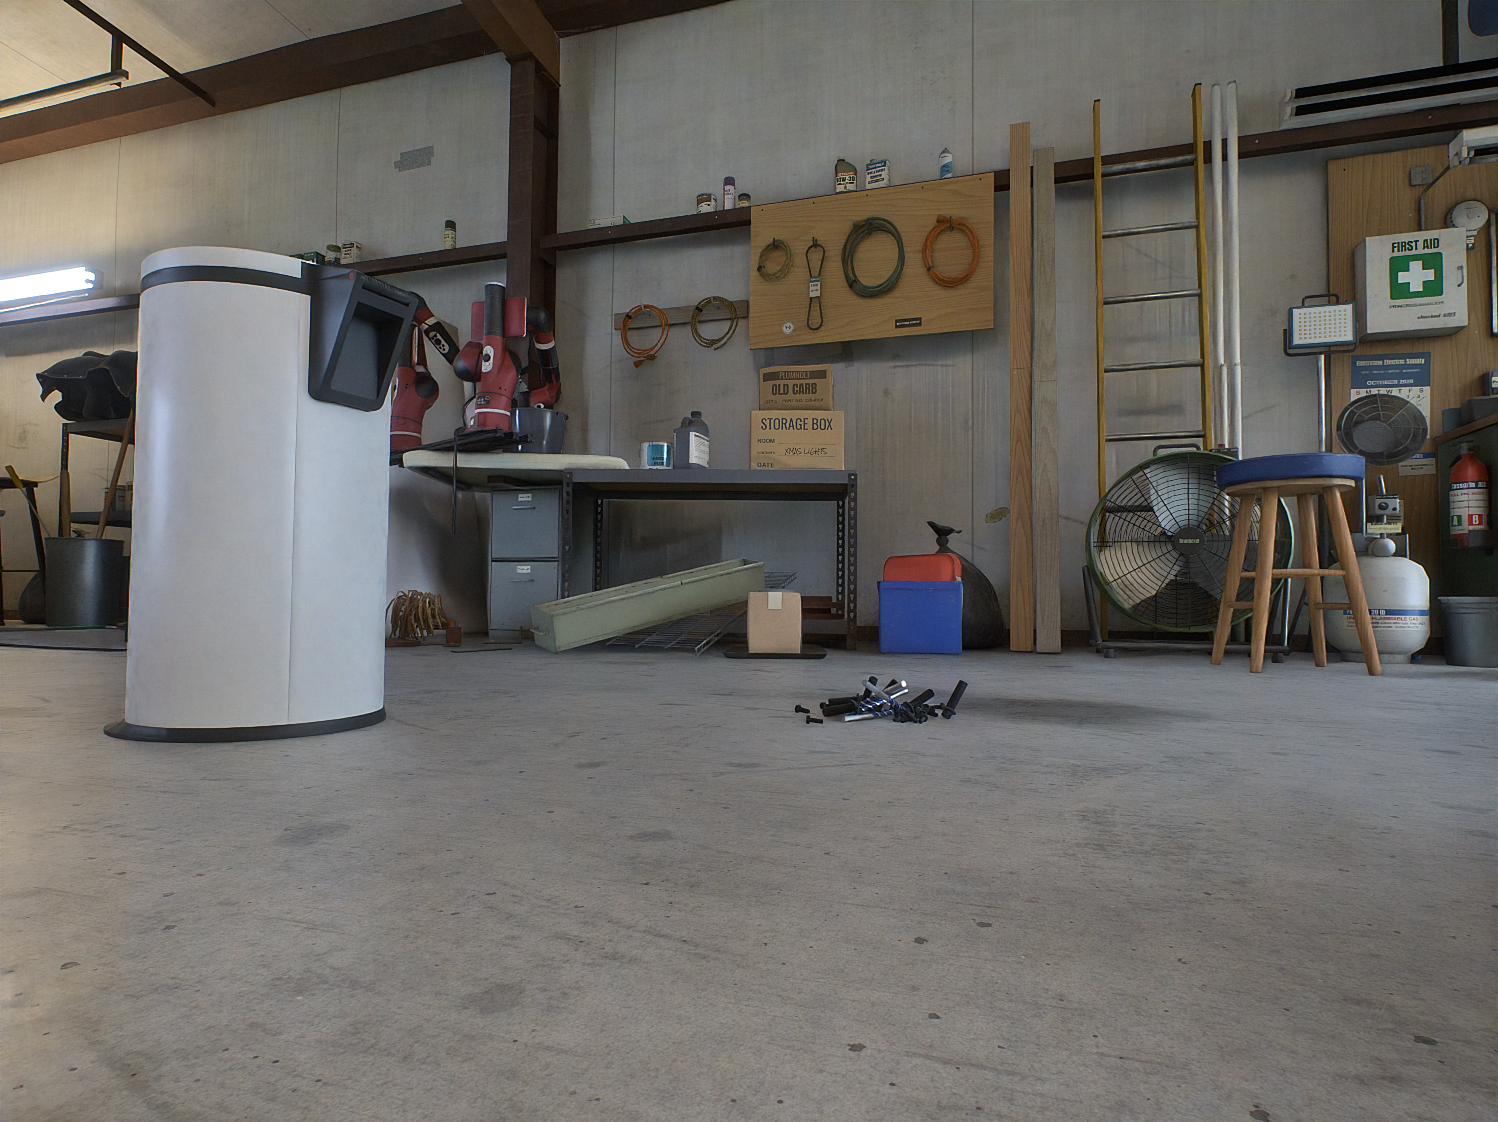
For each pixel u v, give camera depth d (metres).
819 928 0.504
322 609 1.193
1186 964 0.459
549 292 4.683
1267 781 0.935
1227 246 3.673
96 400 4.713
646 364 4.525
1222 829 0.734
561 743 1.134
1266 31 3.650
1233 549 2.676
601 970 0.444
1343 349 3.483
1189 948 0.480
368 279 1.162
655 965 0.451
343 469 1.223
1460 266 3.250
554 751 1.075
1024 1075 0.350
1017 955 0.468
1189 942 0.489
